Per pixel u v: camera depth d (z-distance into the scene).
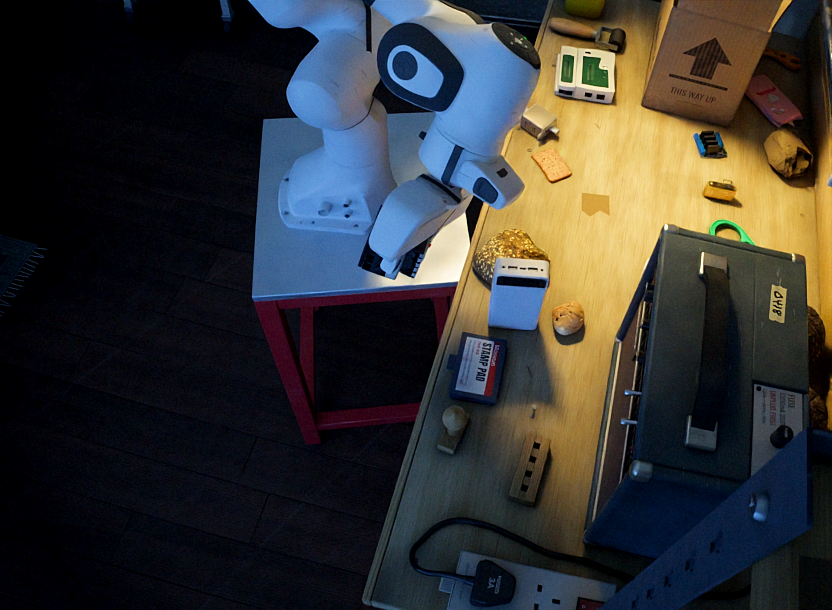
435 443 0.982
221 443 1.786
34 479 1.648
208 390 1.862
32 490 1.632
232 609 1.562
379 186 1.329
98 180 2.197
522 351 1.087
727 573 0.285
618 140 1.380
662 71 1.371
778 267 0.873
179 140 2.341
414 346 2.038
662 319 0.805
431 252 1.353
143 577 1.567
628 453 0.803
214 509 1.687
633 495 0.743
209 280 2.056
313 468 1.789
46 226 2.069
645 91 1.416
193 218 2.172
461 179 0.855
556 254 1.202
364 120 1.163
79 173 2.201
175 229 2.138
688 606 0.900
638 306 1.006
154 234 2.115
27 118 2.296
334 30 1.116
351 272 1.301
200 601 1.560
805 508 0.230
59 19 2.595
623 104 1.441
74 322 1.907
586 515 0.936
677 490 0.712
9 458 1.665
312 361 1.818
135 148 2.293
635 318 1.007
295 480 1.763
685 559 0.348
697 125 1.438
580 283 1.175
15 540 1.559
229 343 1.951
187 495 1.695
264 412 1.854
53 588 1.516
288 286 1.264
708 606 0.903
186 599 1.557
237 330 1.978
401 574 0.873
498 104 0.818
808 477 0.235
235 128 2.408
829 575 0.236
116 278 2.009
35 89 2.376
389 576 0.870
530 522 0.938
